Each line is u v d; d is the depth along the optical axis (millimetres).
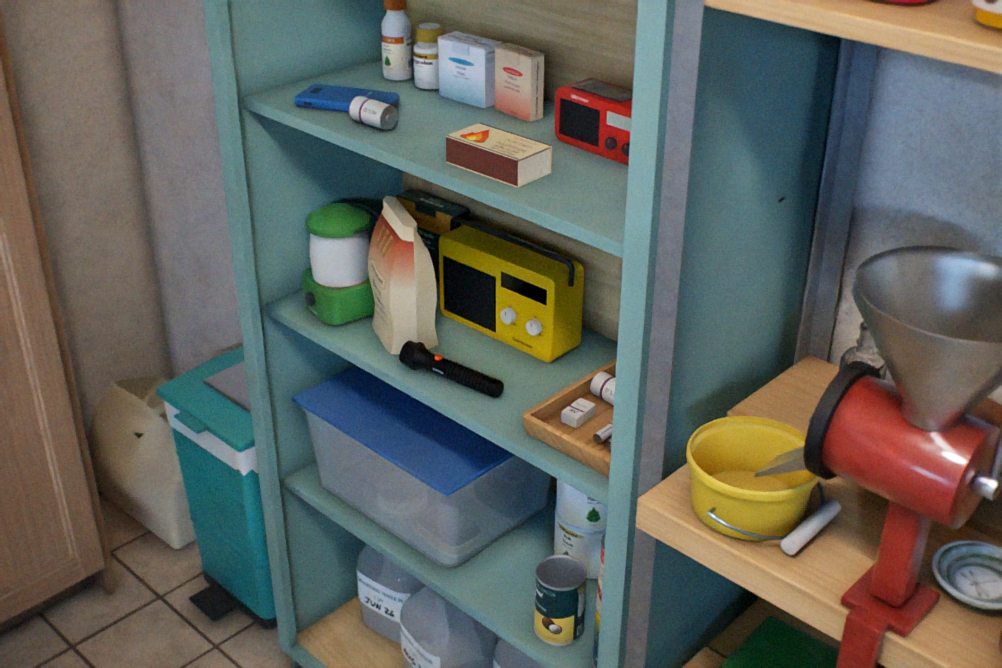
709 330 1382
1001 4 903
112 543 2605
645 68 1144
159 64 2481
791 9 989
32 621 2390
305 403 1953
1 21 1855
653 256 1236
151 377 2773
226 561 2379
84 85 2531
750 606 1702
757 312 1457
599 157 1523
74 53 2488
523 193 1421
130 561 2554
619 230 1332
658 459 1297
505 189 1431
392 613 2190
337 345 1789
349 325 1841
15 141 1923
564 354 1769
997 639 1091
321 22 1785
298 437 2064
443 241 1802
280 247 1882
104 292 2752
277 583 2153
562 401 1622
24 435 2139
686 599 1604
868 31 948
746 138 1291
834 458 1058
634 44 1576
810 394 1456
